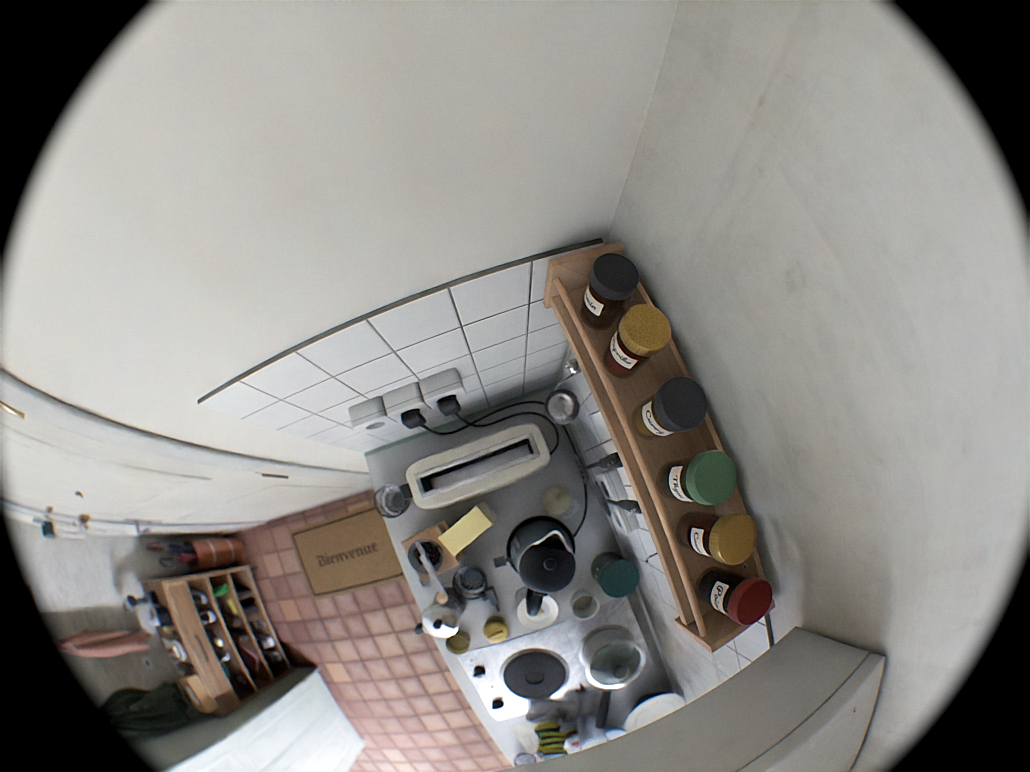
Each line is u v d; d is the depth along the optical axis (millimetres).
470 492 688
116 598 423
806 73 70
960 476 52
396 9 87
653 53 150
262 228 184
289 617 1426
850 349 132
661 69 164
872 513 124
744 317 221
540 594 596
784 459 215
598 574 717
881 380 112
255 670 1002
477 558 812
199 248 159
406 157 194
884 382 110
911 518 88
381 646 1425
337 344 364
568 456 895
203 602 930
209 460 465
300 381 399
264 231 188
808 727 70
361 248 259
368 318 346
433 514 844
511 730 636
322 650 1377
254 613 1274
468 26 113
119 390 195
